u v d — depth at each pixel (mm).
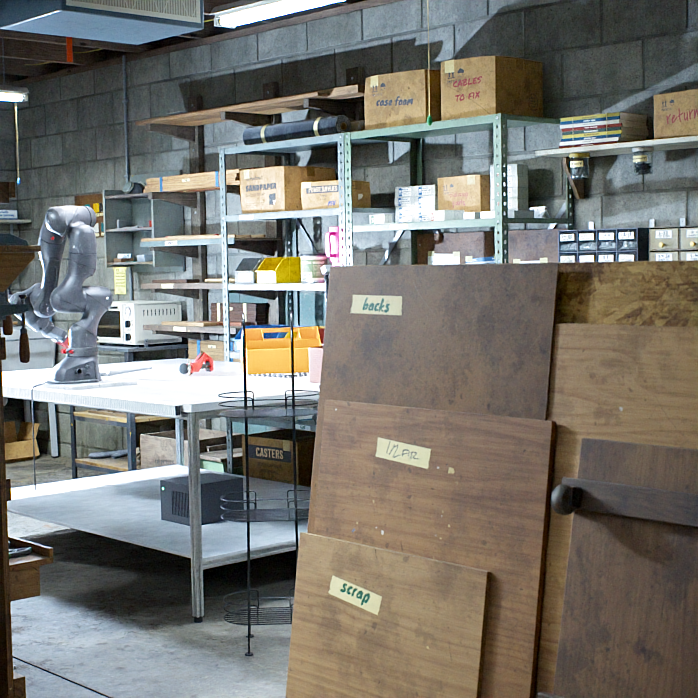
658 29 5192
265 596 4986
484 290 2473
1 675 3767
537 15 5628
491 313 2455
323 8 6846
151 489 6079
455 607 2428
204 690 3899
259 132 6427
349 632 2627
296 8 5052
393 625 2540
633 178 5319
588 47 5449
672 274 2200
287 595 4995
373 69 6381
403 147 6264
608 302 2291
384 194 6377
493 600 2379
